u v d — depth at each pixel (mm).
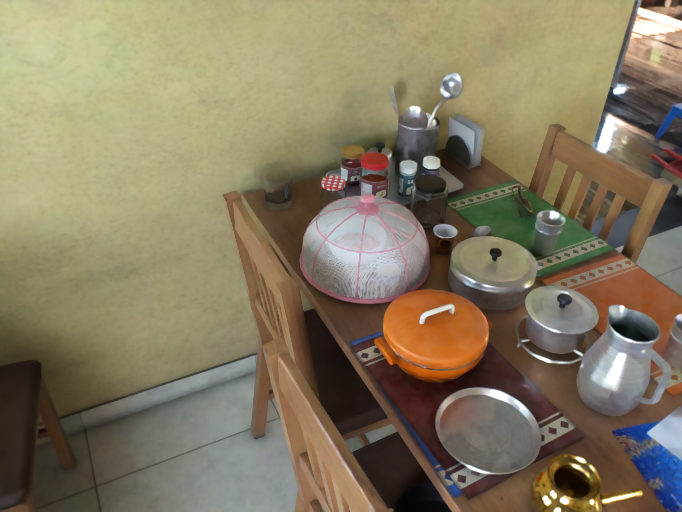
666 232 3033
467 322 1202
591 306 1265
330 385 1602
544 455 1084
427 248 1587
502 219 1701
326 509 1179
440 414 1143
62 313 1753
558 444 1103
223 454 1957
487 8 1838
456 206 1751
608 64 2206
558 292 1294
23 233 1573
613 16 2088
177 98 1561
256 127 1707
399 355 1172
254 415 1955
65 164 1525
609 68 2220
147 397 2069
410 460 1424
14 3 1292
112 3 1375
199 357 2088
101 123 1509
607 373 1109
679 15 6218
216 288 1957
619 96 4445
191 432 2022
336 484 951
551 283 1478
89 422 2013
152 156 1616
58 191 1554
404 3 1704
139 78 1492
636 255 1683
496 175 1907
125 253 1739
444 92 1843
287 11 1566
